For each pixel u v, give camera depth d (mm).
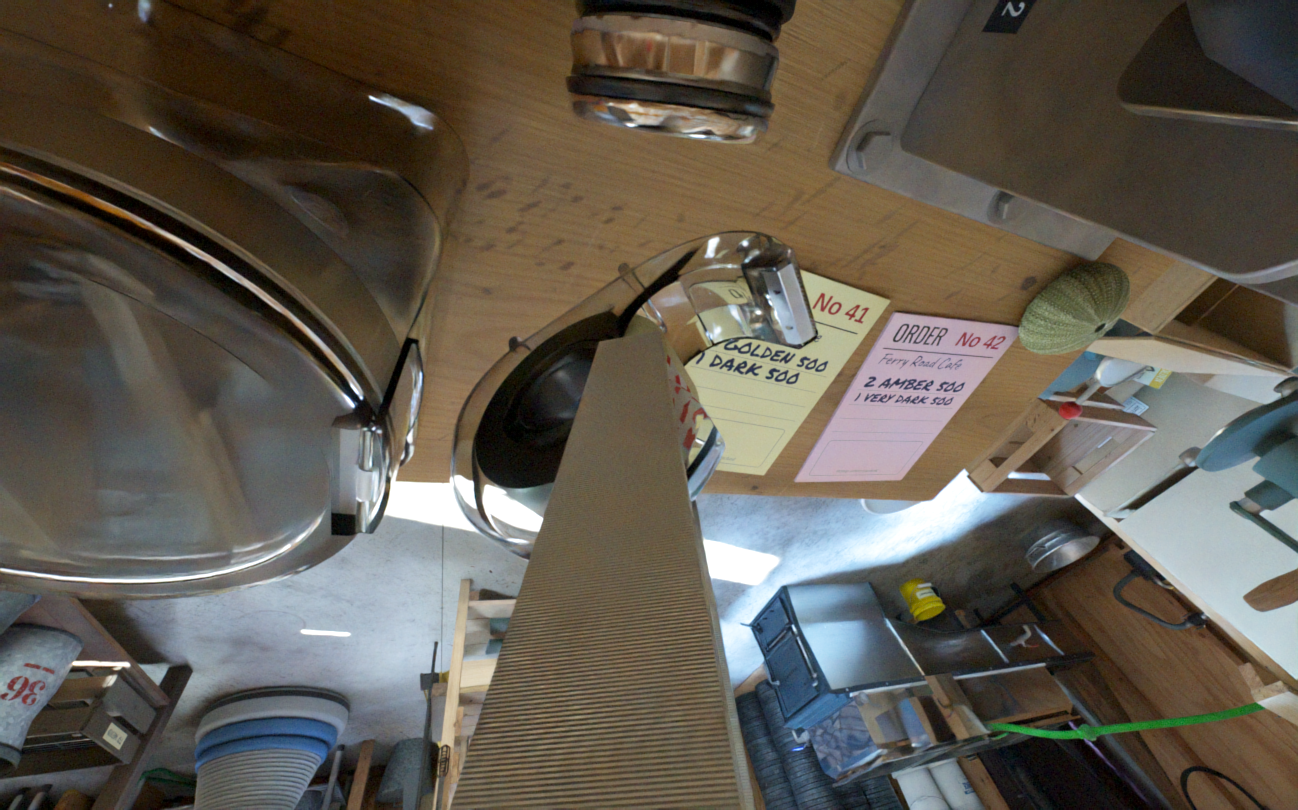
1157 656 2967
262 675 2078
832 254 233
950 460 388
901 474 383
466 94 161
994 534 2731
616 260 212
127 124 75
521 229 194
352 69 150
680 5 88
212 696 2109
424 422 250
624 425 71
